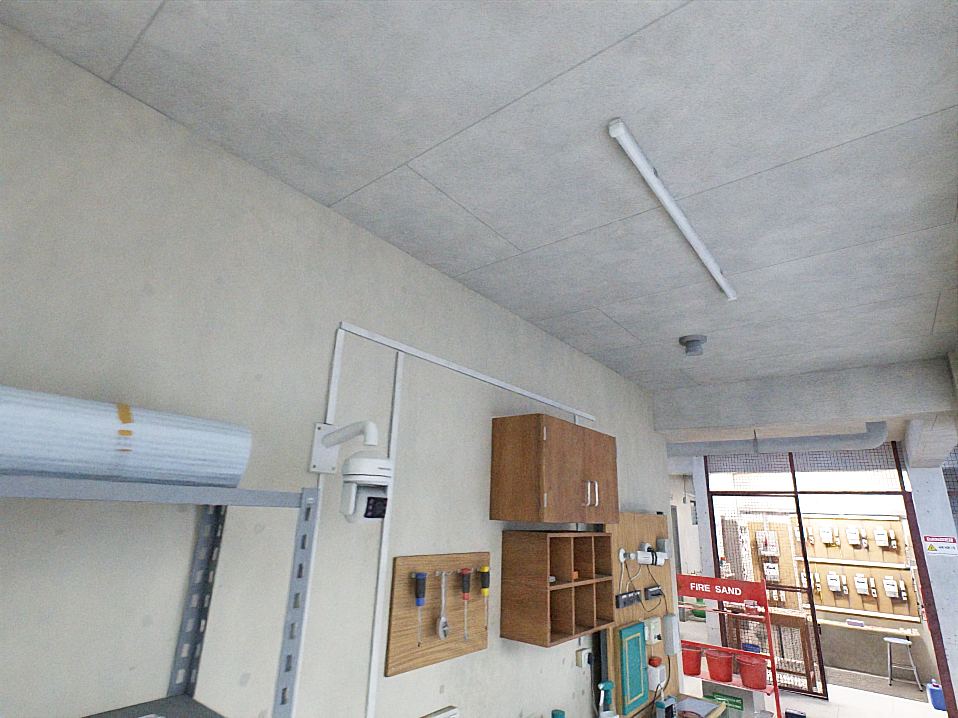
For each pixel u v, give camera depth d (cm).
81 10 99.5
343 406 154.3
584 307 231.1
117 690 100.3
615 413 319.0
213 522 117.9
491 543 200.6
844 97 112.7
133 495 72.9
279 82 114.6
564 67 108.0
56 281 102.8
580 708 233.2
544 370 255.9
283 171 145.1
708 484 652.0
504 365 227.8
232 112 124.0
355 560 149.1
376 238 176.6
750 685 429.0
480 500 199.3
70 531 98.4
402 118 123.8
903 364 289.1
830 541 682.9
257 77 113.5
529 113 120.7
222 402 125.5
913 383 284.2
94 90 113.8
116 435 82.8
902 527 647.0
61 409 78.3
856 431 502.9
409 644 157.8
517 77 110.9
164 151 123.9
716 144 128.3
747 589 463.0
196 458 92.3
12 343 96.0
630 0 93.5
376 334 167.8
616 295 217.4
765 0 92.5
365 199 156.8
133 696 102.2
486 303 224.2
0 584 89.6
